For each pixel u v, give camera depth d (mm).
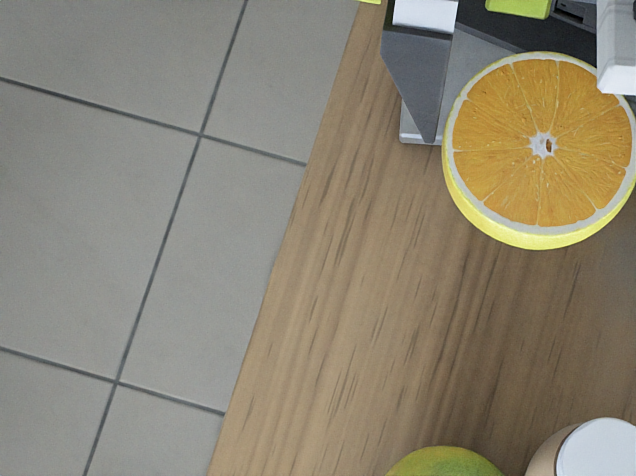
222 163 1864
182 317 1829
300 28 1895
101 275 1840
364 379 880
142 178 1862
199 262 1841
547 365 880
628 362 880
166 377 1816
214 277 1838
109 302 1834
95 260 1844
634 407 875
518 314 886
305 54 1889
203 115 1876
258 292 1834
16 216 1855
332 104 911
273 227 1848
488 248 893
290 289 890
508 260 892
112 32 1898
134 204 1856
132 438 1803
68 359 1821
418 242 894
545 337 883
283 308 888
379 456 871
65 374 1818
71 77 1887
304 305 888
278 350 883
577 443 692
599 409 875
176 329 1826
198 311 1830
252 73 1885
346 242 895
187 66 1888
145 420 1807
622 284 888
